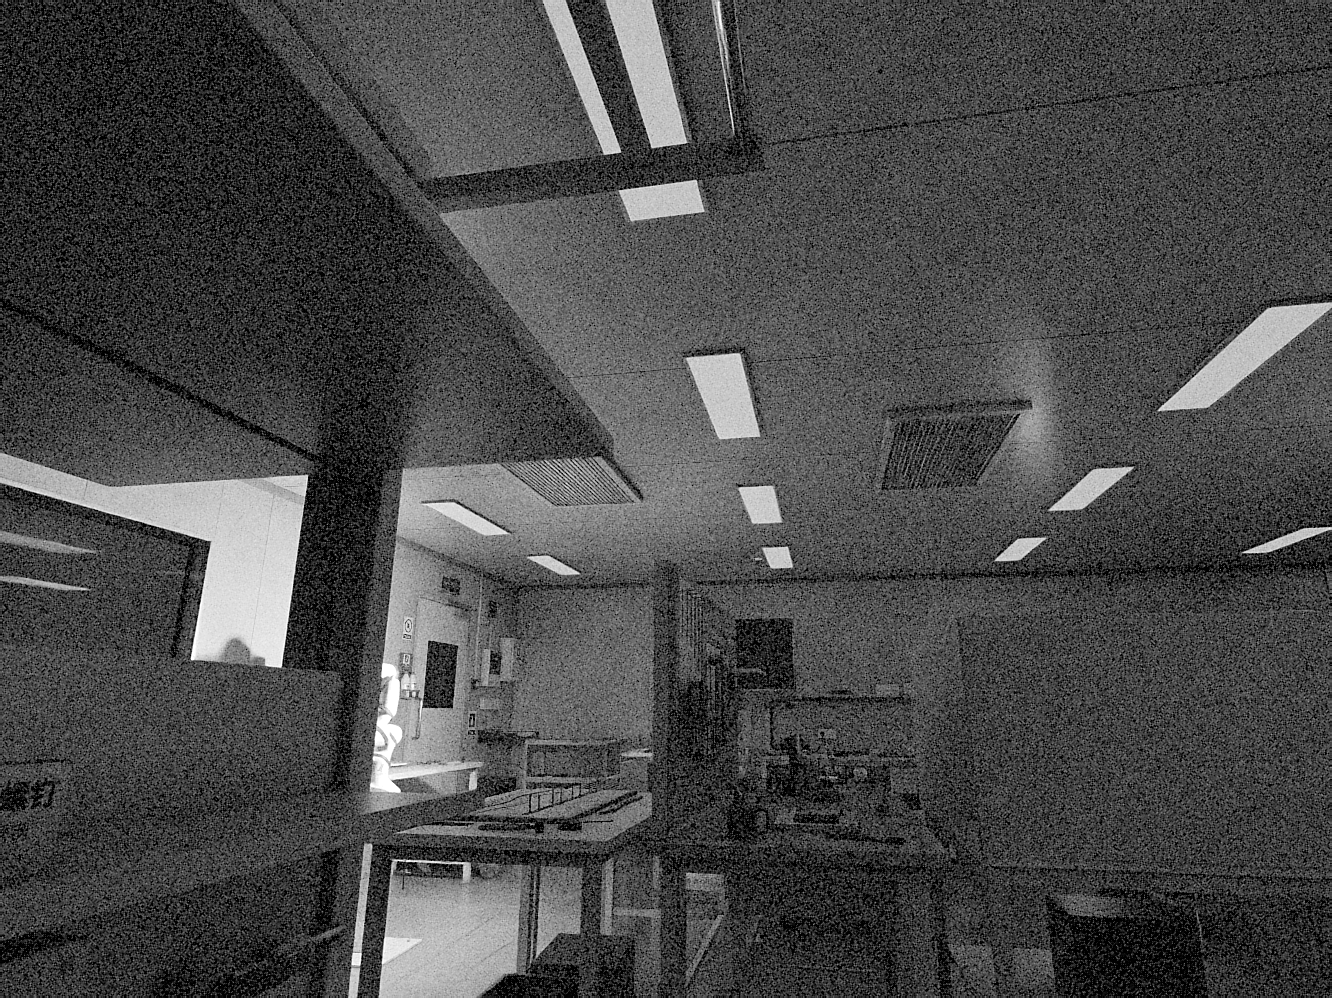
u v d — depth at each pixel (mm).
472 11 1465
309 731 700
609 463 4050
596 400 3290
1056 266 2290
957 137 1780
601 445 732
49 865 357
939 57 1563
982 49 1544
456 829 2035
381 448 743
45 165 359
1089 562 6743
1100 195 1976
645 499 4815
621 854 6422
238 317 497
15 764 346
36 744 459
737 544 6089
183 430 698
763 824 2153
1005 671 2151
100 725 499
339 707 744
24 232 409
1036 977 2761
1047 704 2108
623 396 3247
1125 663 2099
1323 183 1928
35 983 398
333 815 554
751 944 3344
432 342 529
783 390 3179
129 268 442
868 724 7125
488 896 4940
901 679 7173
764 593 7643
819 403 3311
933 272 2324
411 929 4184
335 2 1448
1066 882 2002
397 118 889
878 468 4057
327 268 441
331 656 767
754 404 3276
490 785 6742
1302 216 2055
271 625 4507
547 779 7030
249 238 414
